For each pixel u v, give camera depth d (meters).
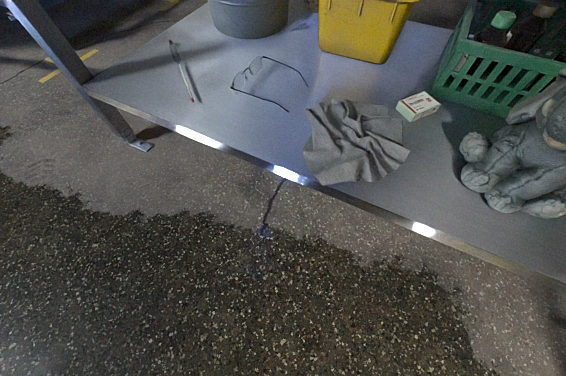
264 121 0.530
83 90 0.605
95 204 0.663
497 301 0.540
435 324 0.516
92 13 1.252
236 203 0.667
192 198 0.675
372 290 0.551
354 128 0.500
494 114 0.543
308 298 0.541
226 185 0.698
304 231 0.625
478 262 0.586
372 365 0.478
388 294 0.546
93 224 0.632
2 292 0.544
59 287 0.550
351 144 0.473
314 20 0.775
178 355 0.484
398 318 0.521
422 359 0.483
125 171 0.723
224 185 0.698
